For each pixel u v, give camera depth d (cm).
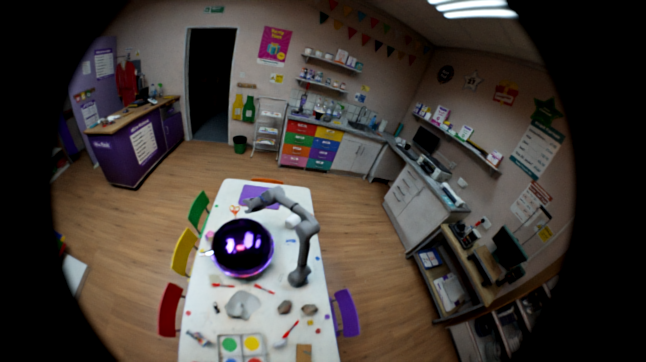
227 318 54.6
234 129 257.2
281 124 266.3
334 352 53.2
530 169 76.5
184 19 117.9
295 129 217.5
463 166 162.6
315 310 65.2
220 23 139.9
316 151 246.0
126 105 160.5
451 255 161.3
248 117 241.2
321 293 77.7
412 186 191.6
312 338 57.6
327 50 193.1
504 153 106.6
